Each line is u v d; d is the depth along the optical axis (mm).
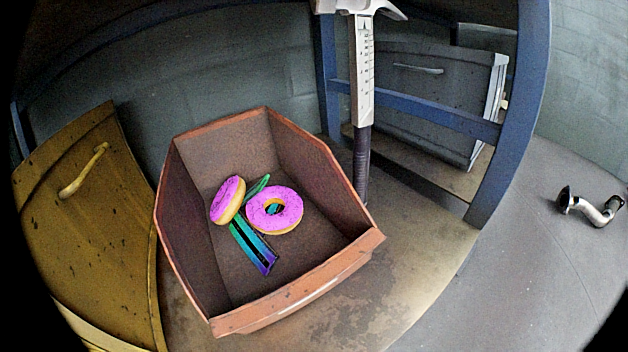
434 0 521
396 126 537
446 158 450
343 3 192
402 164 468
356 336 143
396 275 220
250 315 106
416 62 413
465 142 369
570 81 475
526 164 560
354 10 197
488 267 275
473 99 326
